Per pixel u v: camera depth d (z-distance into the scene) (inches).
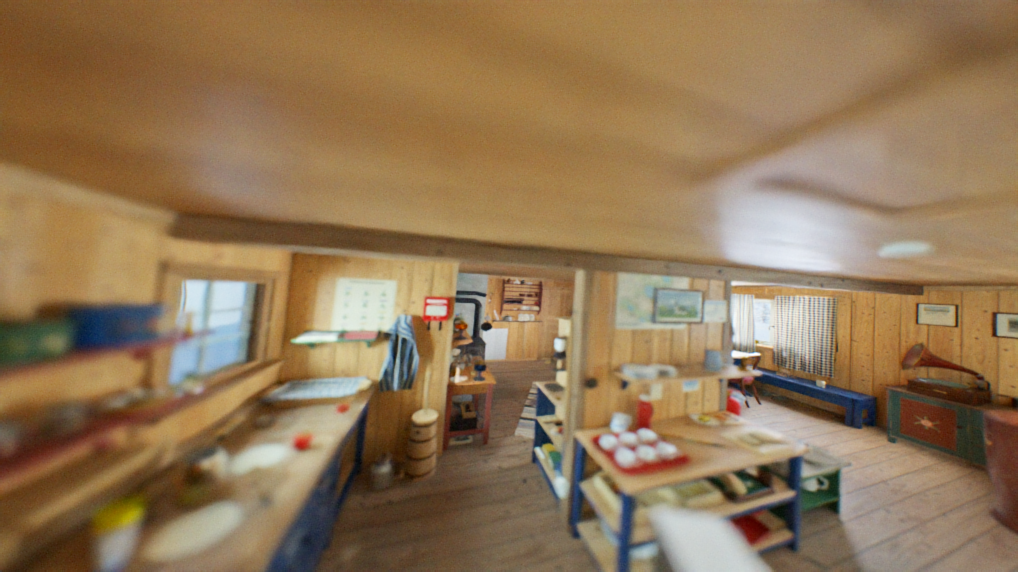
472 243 53.39
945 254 44.26
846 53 9.56
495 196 26.26
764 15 8.41
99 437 26.91
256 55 10.82
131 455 32.04
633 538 44.81
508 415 112.25
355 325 77.44
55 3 9.07
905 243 37.86
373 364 78.76
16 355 21.86
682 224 33.33
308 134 16.56
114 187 29.00
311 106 13.86
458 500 66.54
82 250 30.40
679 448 55.11
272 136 16.99
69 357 24.67
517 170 20.24
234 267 52.10
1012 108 11.84
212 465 37.36
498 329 194.28
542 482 74.10
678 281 70.24
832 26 8.65
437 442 84.05
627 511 43.92
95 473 29.00
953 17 8.24
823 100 11.83
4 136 18.61
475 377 92.55
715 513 50.80
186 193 29.96
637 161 18.01
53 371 28.97
